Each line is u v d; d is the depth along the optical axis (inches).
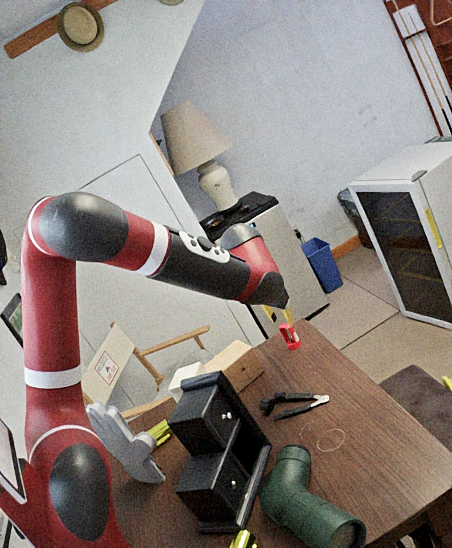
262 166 143.77
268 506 34.48
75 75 92.27
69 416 34.05
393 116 148.87
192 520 40.10
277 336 60.33
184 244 32.92
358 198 100.24
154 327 109.48
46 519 28.10
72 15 84.79
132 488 47.73
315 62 139.13
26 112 91.91
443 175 86.24
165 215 103.73
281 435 44.45
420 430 36.72
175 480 45.85
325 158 147.45
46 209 29.88
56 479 28.42
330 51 139.21
